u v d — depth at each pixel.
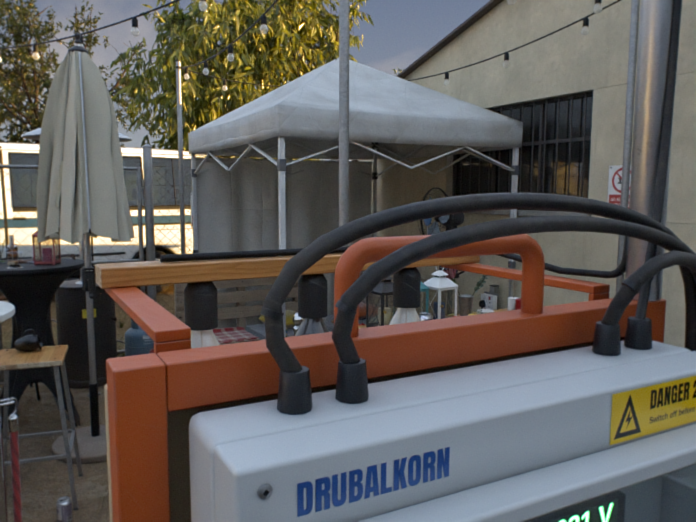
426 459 0.342
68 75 3.498
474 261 0.783
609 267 3.942
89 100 3.444
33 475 3.376
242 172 5.625
